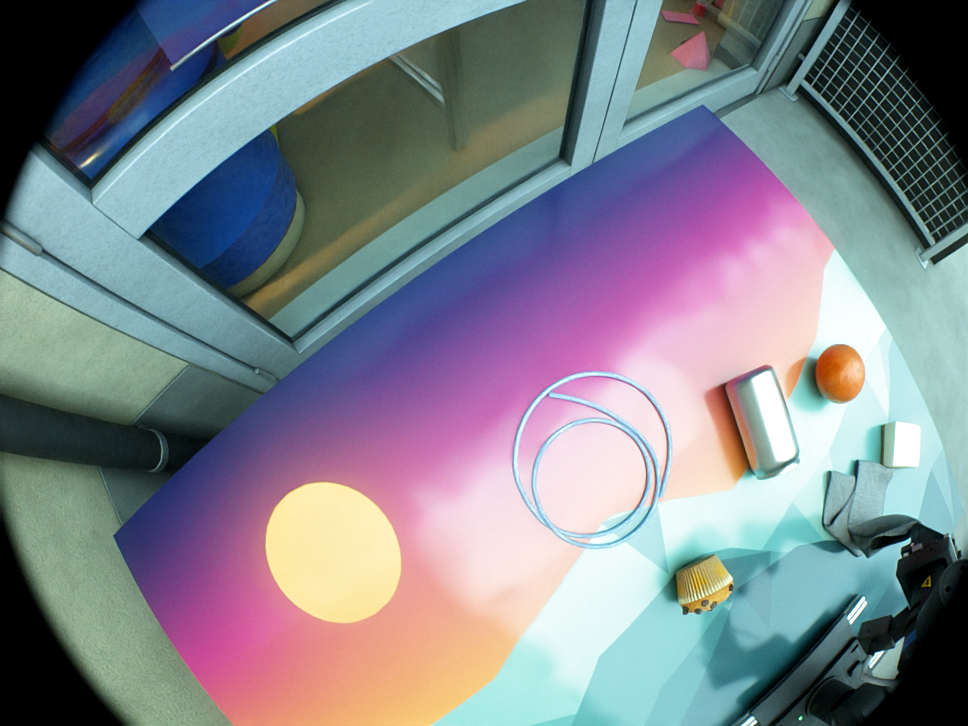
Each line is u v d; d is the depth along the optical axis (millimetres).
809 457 502
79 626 440
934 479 484
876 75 1169
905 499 481
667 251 560
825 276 556
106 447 634
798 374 525
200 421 1042
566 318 541
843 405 515
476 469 506
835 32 1199
